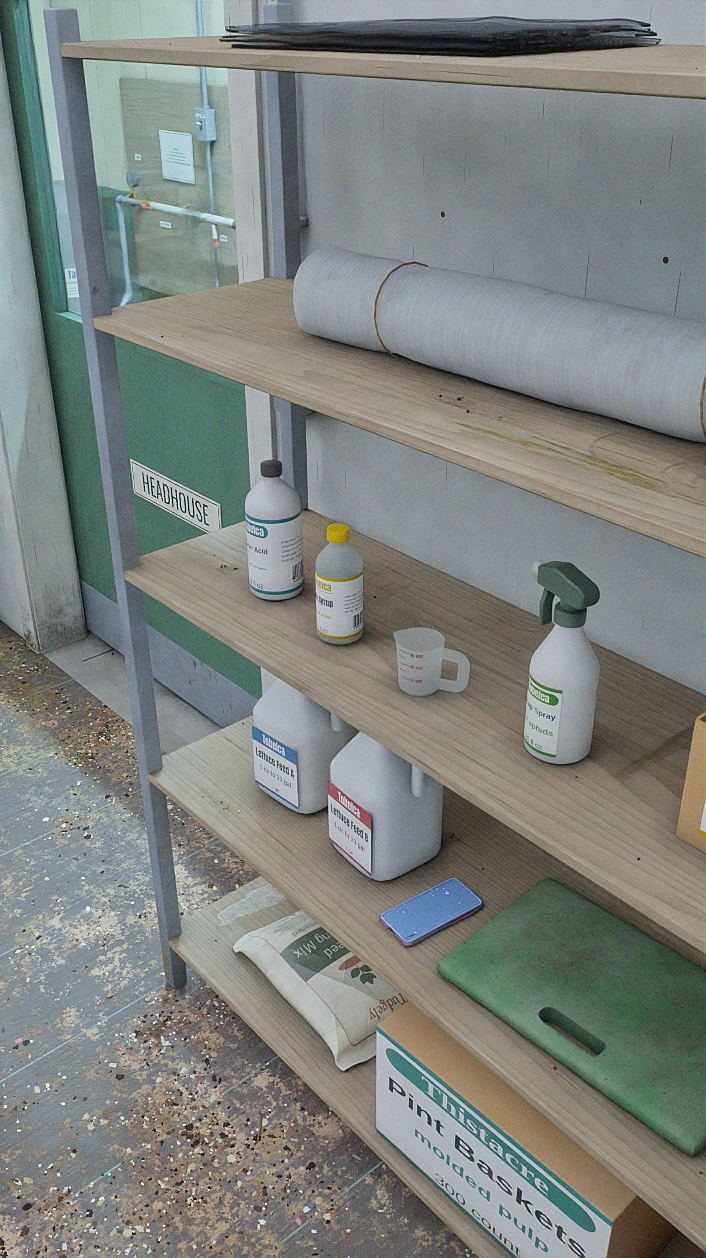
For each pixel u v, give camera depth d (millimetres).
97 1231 1903
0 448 3237
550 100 1468
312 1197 1953
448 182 1646
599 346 1186
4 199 2959
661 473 1108
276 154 1785
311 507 2182
